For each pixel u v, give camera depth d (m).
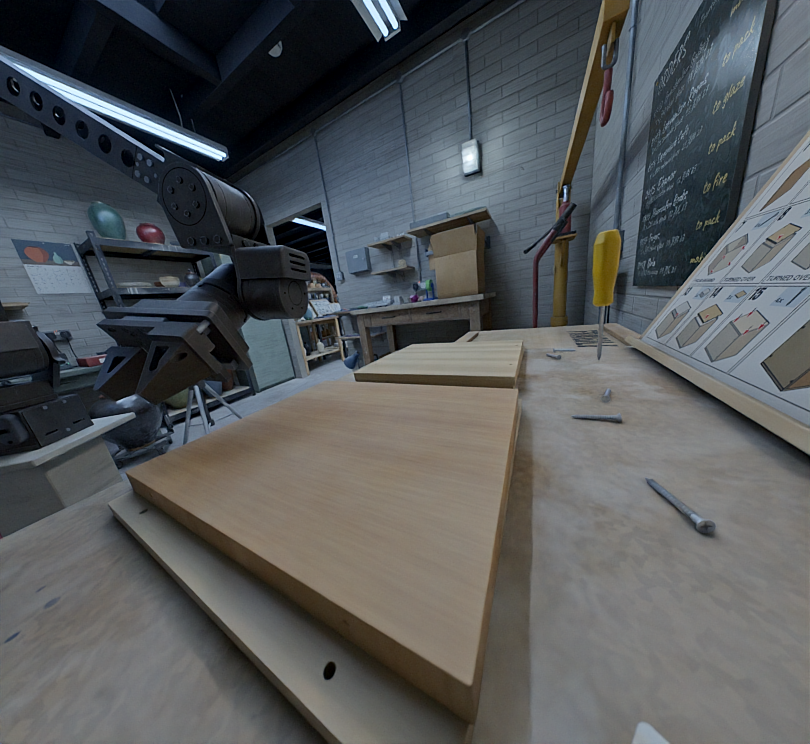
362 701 0.076
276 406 0.291
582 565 0.115
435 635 0.075
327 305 4.952
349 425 0.219
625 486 0.154
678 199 0.639
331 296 5.404
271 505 0.137
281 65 1.895
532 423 0.239
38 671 0.103
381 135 2.224
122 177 2.446
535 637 0.093
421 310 1.911
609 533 0.127
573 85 1.600
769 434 0.182
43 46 1.580
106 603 0.126
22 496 0.397
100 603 0.126
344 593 0.089
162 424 2.584
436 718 0.071
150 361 0.191
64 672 0.101
